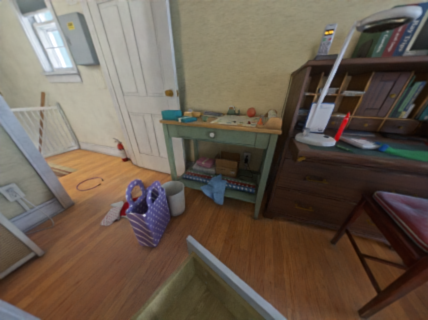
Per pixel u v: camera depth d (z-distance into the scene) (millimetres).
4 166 898
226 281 502
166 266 836
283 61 1048
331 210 957
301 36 956
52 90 2035
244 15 1000
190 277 634
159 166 1757
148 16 1024
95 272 803
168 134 1046
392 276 809
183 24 1144
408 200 675
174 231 1047
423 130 788
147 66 1205
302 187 947
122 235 1011
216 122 944
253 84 1180
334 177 849
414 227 539
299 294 729
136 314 428
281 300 707
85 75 1713
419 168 459
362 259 711
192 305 568
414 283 486
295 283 771
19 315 246
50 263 841
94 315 649
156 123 1459
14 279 767
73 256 878
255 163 1519
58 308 668
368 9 816
